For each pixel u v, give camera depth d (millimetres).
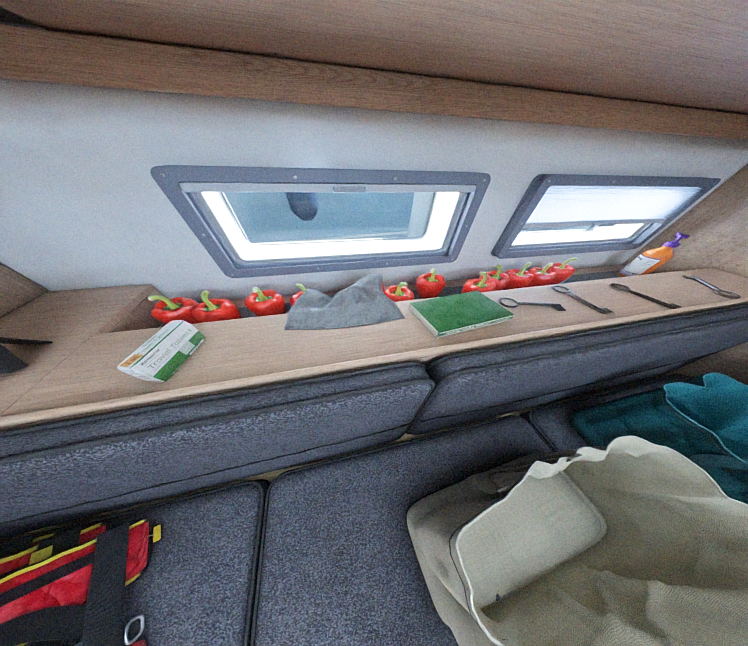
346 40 230
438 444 560
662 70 273
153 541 400
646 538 371
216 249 444
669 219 684
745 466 331
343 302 464
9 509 277
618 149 488
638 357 435
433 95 334
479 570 388
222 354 337
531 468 319
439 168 438
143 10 192
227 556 395
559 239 763
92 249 421
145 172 346
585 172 517
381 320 416
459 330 387
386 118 356
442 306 431
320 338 372
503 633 197
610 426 514
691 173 590
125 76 260
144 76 263
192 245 456
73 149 309
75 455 221
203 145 335
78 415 254
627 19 180
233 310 463
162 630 329
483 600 362
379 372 307
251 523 434
